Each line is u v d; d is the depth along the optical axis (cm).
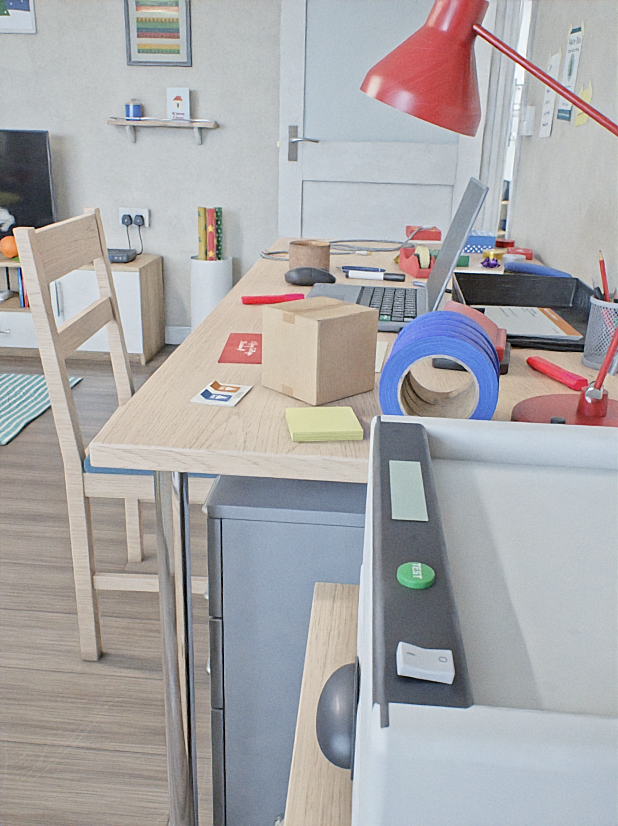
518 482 59.0
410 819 30.9
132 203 370.3
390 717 30.9
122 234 375.9
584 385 97.9
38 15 344.7
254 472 77.0
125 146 361.3
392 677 33.2
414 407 81.0
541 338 121.9
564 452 61.9
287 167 337.8
